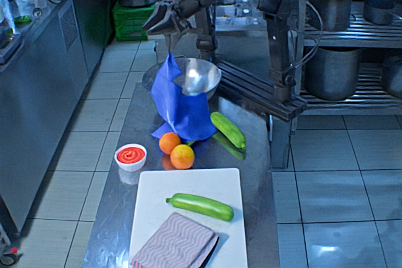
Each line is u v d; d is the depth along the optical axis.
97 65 3.744
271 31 1.373
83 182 2.600
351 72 2.651
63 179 2.629
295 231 2.218
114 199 1.295
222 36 2.186
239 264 1.071
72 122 3.097
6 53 2.065
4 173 2.014
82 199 2.488
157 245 1.098
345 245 2.117
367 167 2.552
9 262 2.099
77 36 3.057
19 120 2.185
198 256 1.071
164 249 1.088
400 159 2.584
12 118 2.106
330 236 2.172
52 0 2.731
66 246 2.218
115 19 3.961
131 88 3.405
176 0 1.099
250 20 2.411
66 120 2.866
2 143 2.001
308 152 2.696
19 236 2.269
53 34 2.618
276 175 2.555
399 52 2.748
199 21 1.629
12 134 2.106
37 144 2.408
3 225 2.120
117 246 1.155
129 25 3.987
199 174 1.339
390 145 2.695
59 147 2.879
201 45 1.730
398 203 2.302
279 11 1.284
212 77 1.656
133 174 1.377
